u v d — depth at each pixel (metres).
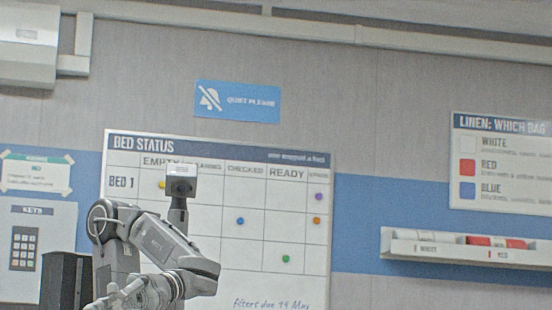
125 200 4.273
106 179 4.275
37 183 4.244
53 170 4.261
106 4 4.364
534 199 4.548
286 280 4.320
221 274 4.284
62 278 2.358
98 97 4.339
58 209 4.143
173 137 4.339
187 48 4.428
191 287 2.041
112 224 2.265
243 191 4.352
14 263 4.076
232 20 4.434
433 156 4.516
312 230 4.370
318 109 4.472
